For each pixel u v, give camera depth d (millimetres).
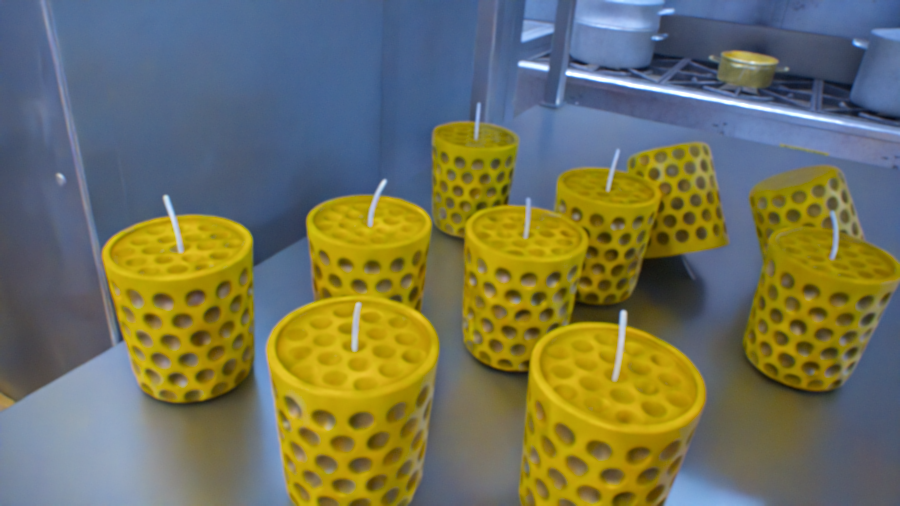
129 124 400
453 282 477
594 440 245
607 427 237
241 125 484
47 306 456
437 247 523
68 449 312
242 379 360
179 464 309
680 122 1993
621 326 262
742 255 551
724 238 488
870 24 2193
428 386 267
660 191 486
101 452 312
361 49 591
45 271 439
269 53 490
